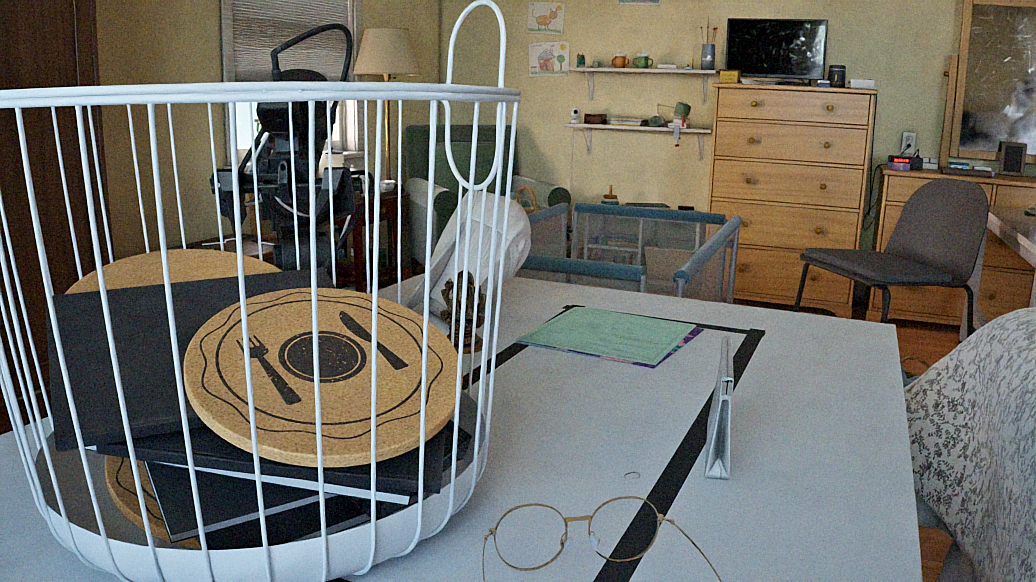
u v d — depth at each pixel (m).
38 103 0.340
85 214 2.092
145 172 2.971
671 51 4.469
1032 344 1.026
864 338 1.046
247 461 0.475
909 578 0.499
